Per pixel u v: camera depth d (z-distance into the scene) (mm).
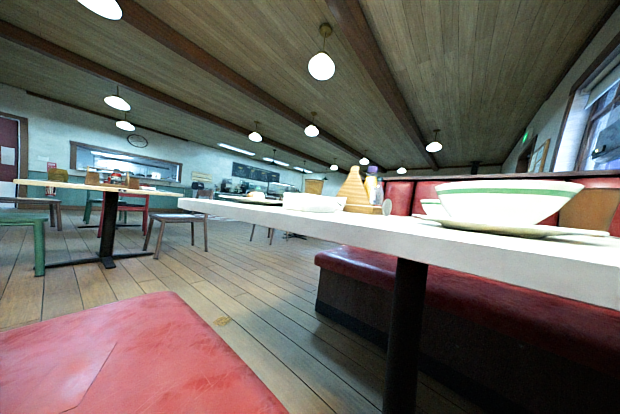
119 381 290
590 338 563
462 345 770
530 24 1851
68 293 1246
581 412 625
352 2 1648
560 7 1734
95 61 2980
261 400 281
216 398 275
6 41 2925
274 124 4308
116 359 323
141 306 462
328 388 731
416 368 480
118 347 345
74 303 1149
